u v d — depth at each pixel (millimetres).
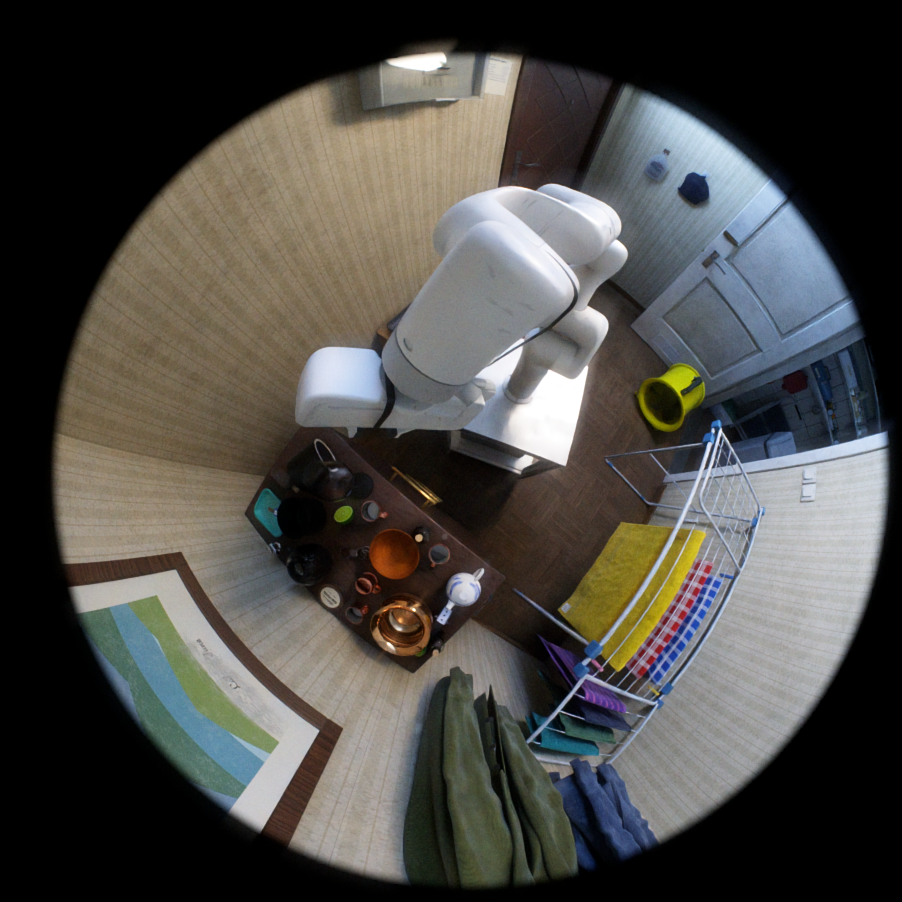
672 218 745
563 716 504
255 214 196
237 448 645
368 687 417
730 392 1261
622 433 1536
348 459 622
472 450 1305
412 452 1436
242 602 348
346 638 527
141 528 189
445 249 156
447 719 316
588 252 209
